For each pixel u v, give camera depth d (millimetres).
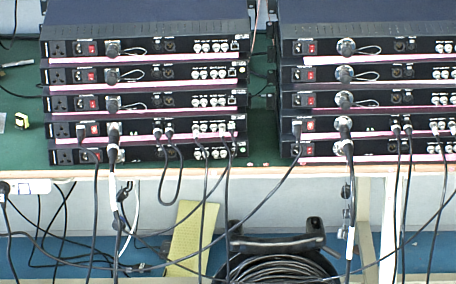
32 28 3256
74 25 2502
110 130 2538
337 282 2982
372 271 3212
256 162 2592
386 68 2472
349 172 2573
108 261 3461
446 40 2439
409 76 2483
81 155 2602
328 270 2961
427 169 2569
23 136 2713
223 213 3558
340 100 2489
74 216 3564
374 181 3501
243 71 2506
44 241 3576
